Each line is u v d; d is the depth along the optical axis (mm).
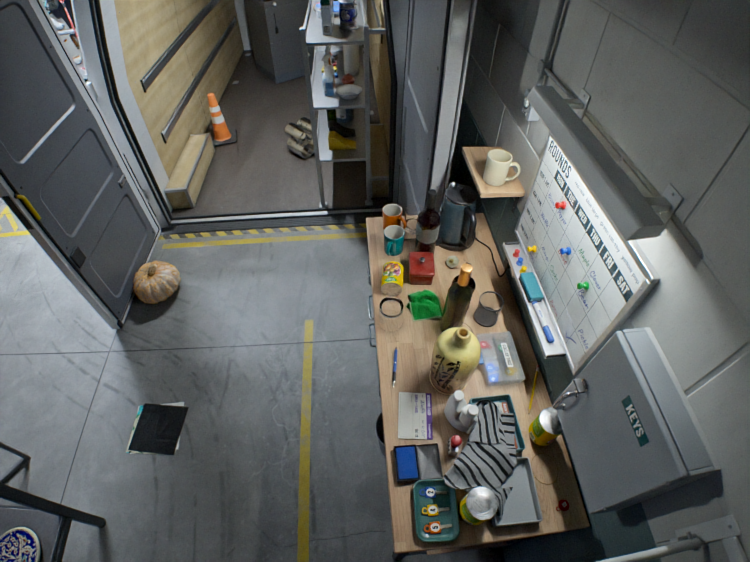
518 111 1275
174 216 3005
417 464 1036
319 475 1822
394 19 2043
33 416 1949
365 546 1629
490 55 1476
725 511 538
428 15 1443
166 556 1571
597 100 842
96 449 1858
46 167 1692
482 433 1049
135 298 2486
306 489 1780
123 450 1864
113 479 1770
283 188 3223
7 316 2374
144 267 2417
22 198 1522
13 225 2964
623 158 779
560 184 1019
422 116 1722
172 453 1864
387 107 3090
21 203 1554
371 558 1598
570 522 939
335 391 2100
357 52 2658
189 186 2989
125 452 1858
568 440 915
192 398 2058
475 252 1550
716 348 570
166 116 2966
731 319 540
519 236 1310
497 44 1395
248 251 2760
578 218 944
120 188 2327
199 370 2166
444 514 957
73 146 1885
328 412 2024
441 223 1512
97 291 2081
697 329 609
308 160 3485
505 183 1294
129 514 1673
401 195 2608
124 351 2231
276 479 1806
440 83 1356
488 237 1606
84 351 2224
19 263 2685
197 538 1627
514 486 996
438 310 1342
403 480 1001
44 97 1664
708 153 560
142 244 2587
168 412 1999
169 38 2985
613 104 787
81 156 1963
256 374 2157
